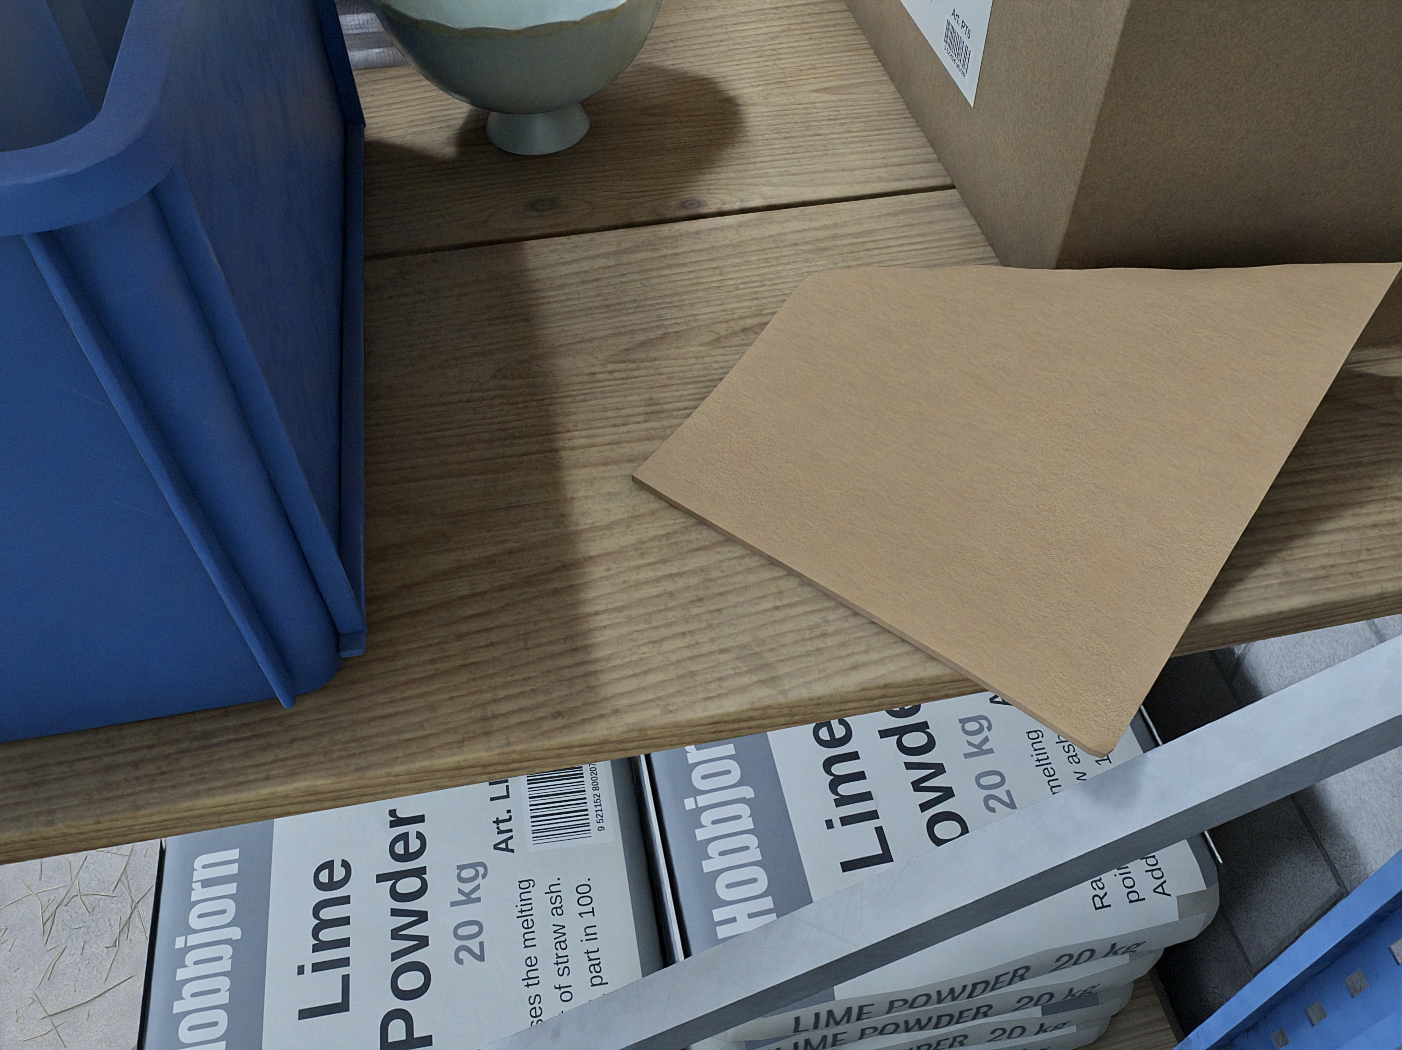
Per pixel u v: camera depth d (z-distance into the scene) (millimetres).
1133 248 497
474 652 410
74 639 347
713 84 664
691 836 1045
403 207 586
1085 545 431
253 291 344
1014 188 523
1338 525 447
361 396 474
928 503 447
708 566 435
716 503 450
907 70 635
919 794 1063
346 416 466
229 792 375
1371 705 365
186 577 336
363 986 1065
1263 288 444
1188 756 391
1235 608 422
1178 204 482
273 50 429
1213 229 497
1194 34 420
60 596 331
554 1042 486
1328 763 379
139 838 382
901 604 418
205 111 314
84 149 227
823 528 441
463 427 484
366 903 1117
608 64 554
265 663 359
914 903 423
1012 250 536
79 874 1646
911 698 414
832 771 1078
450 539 444
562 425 484
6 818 368
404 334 522
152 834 382
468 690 400
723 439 469
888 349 479
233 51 360
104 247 247
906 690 408
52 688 364
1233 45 427
